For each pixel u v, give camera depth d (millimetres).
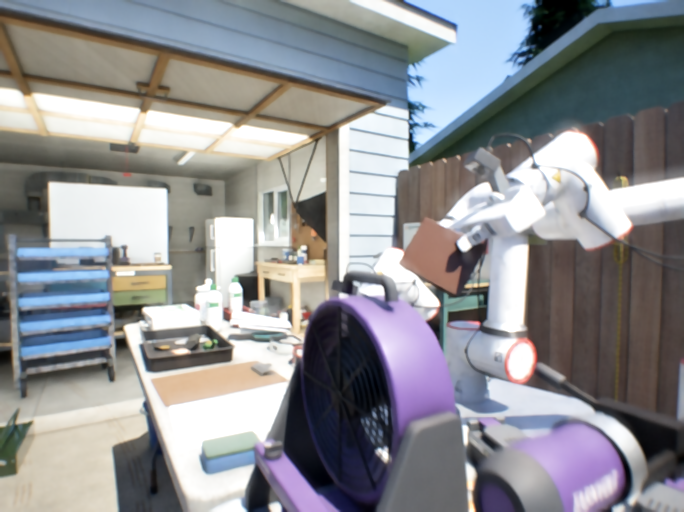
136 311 6451
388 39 3445
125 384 3094
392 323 418
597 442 279
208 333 1571
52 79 2166
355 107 2703
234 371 1148
